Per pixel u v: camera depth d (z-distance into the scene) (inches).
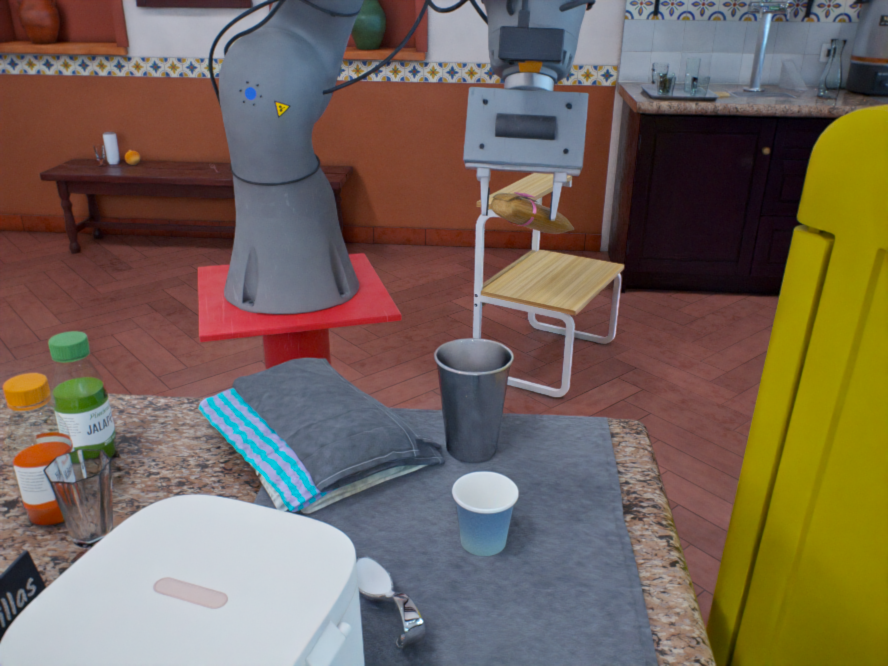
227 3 158.18
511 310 143.54
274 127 47.34
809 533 38.25
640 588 27.90
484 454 34.77
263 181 49.44
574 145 34.96
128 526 22.18
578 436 37.01
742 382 118.98
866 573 36.06
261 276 51.83
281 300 51.86
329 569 20.55
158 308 142.94
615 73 158.86
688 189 141.65
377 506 32.04
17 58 167.68
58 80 169.03
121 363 122.90
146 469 34.55
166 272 159.93
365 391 115.40
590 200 170.16
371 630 26.01
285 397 35.39
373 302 54.23
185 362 123.40
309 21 48.33
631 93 144.22
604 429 37.60
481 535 28.80
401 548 29.72
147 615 19.13
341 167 169.02
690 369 122.75
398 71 162.24
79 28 172.61
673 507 90.96
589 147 165.51
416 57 159.07
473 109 35.42
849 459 35.55
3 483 33.52
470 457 34.69
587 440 36.70
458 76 161.65
